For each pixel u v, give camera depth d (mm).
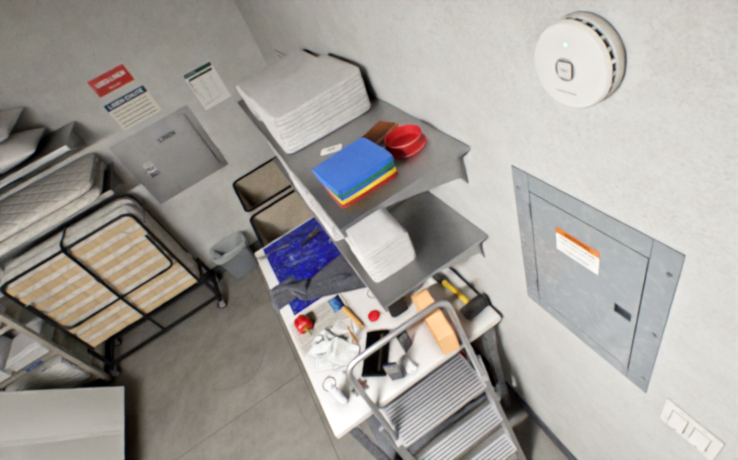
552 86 617
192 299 3708
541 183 847
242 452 2497
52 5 2384
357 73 1298
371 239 1230
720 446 821
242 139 3285
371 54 1248
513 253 1171
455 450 1664
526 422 2075
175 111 2957
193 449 2629
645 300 768
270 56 2769
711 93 464
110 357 3341
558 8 576
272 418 2588
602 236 772
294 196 2968
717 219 547
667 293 706
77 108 2687
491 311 1566
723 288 602
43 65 2501
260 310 3305
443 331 1443
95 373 3209
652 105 535
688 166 540
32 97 2554
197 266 3409
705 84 464
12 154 2263
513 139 852
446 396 1585
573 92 587
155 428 2848
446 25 829
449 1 777
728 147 481
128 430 2918
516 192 955
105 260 2872
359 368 1592
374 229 1255
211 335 3299
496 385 1987
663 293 715
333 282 1946
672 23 458
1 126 2232
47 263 2719
